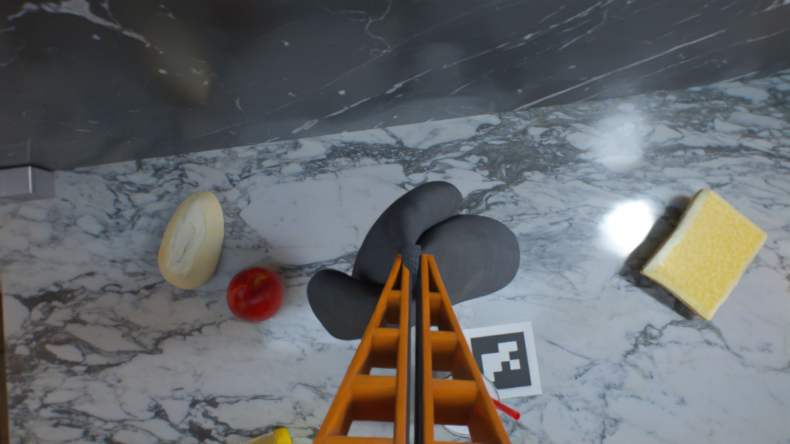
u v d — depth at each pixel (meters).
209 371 0.526
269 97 0.415
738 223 0.503
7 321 0.535
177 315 0.532
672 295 0.525
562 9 0.327
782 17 0.386
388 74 0.399
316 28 0.310
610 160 0.540
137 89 0.366
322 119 0.491
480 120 0.547
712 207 0.500
